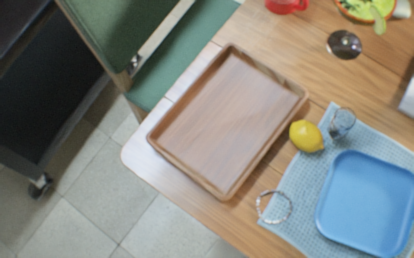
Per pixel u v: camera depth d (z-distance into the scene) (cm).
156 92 111.3
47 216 150.5
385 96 77.9
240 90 79.8
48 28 158.9
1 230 149.6
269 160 75.2
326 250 68.3
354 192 71.4
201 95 80.1
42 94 147.7
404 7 82.7
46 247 146.1
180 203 73.5
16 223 150.3
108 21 89.9
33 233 148.4
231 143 76.1
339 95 78.7
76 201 151.9
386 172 72.1
